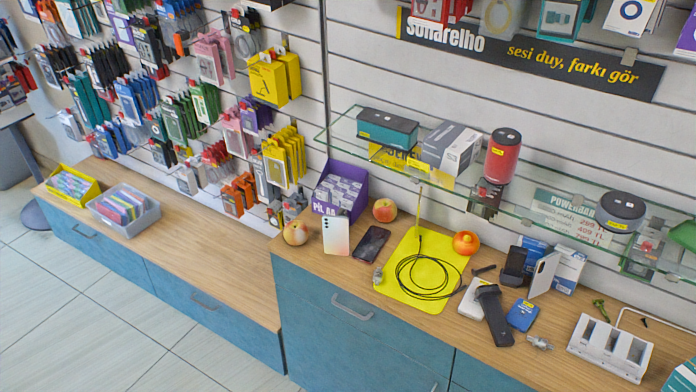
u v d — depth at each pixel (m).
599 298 1.555
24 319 2.610
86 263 2.865
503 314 1.478
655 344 1.444
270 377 2.357
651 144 1.258
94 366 2.416
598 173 1.359
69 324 2.583
